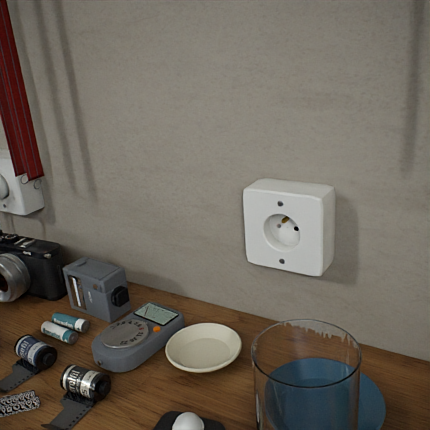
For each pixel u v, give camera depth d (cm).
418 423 42.2
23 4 60.4
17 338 58.2
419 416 42.9
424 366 48.7
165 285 65.8
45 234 75.6
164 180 59.0
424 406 43.9
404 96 41.7
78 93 61.1
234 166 53.1
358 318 52.1
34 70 63.7
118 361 50.3
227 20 47.4
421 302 47.7
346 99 44.3
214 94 51.2
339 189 47.8
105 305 58.9
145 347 51.9
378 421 41.0
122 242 67.1
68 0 56.6
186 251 61.5
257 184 49.8
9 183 69.3
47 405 47.6
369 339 52.3
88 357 53.9
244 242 56.2
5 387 50.2
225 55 48.9
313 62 44.6
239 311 60.0
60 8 57.6
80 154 65.0
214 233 58.0
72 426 44.7
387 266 48.2
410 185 44.1
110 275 58.6
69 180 68.1
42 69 62.9
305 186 48.2
